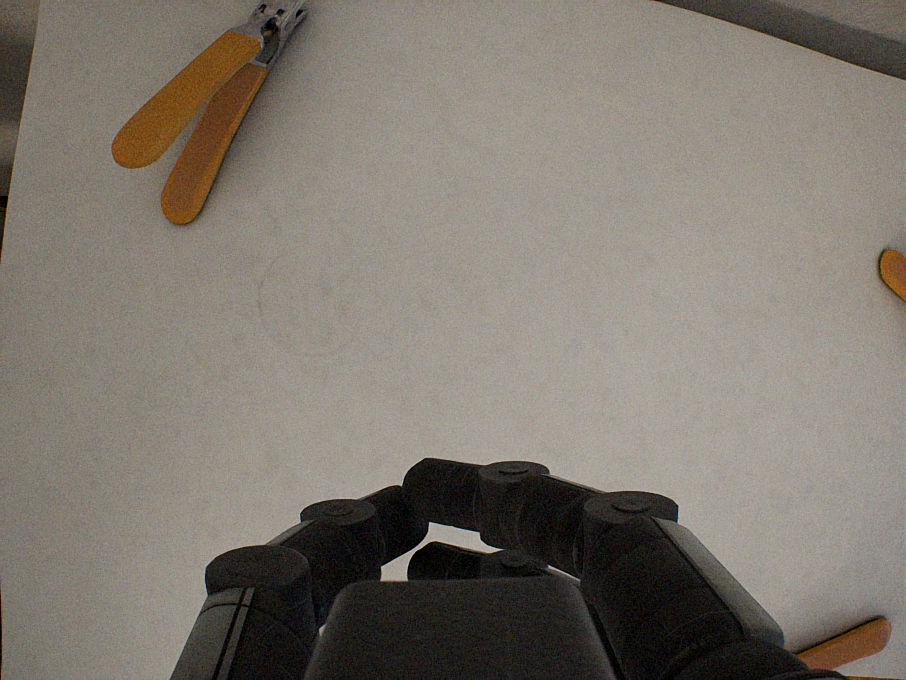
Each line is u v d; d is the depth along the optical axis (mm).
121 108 213
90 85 211
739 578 240
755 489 239
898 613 251
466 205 226
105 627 218
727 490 238
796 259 239
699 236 234
